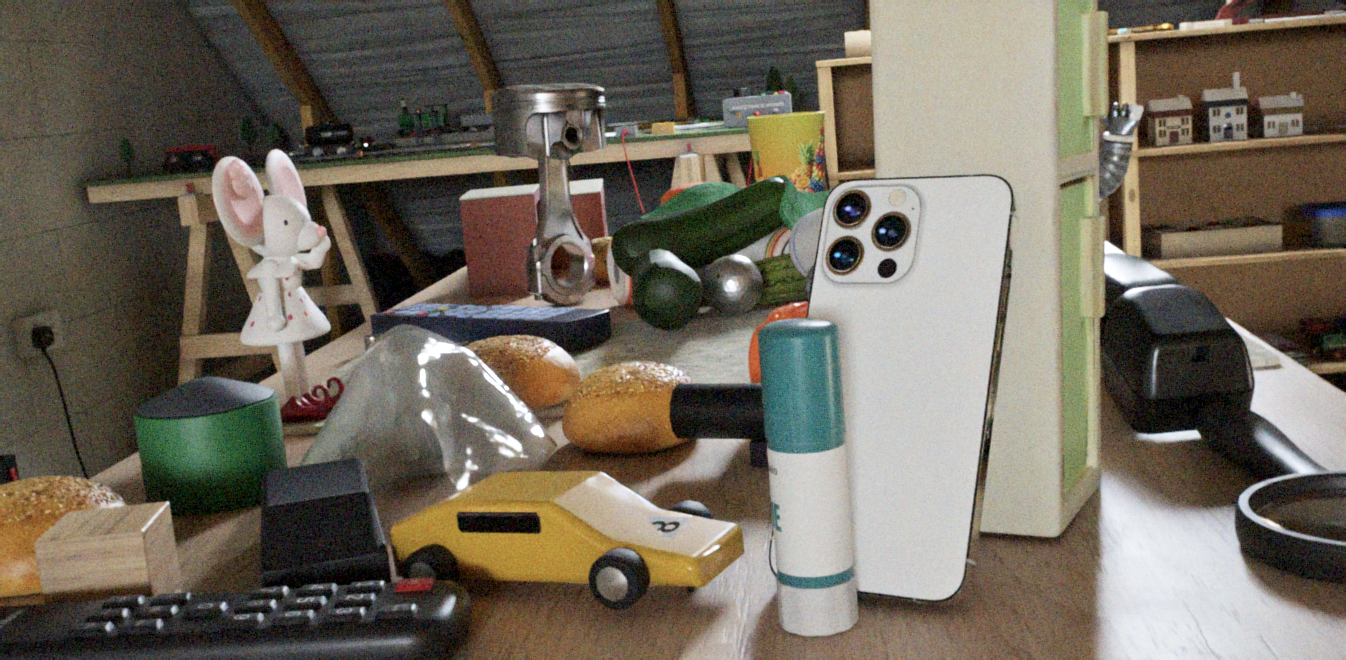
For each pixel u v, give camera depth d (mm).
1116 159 834
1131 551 500
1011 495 519
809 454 438
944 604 462
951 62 504
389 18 4366
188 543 605
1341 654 405
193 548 597
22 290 3346
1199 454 608
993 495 522
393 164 3540
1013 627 444
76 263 3591
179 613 469
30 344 3306
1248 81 3906
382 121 4876
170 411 642
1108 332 663
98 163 3731
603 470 663
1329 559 454
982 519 526
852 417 493
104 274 3724
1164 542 506
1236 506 499
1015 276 506
